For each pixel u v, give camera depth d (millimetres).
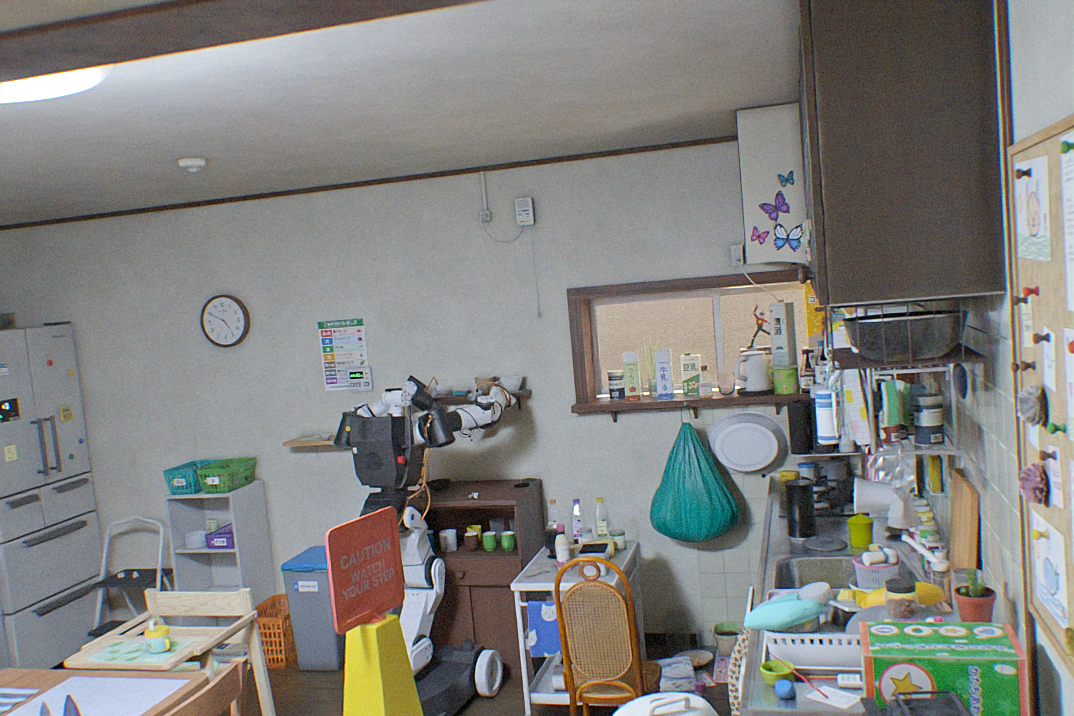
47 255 5498
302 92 2703
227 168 4059
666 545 4758
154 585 5554
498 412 4360
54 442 5157
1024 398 1697
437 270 4908
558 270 4748
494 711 4239
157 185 4400
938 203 2027
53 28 876
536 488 4808
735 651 3028
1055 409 1627
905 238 2051
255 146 3557
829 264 2096
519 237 4780
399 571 2505
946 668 1800
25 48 924
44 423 5167
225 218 5184
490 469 4951
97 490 5584
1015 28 1787
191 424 5375
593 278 4708
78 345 5510
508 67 2621
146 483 5493
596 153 4626
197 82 2472
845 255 2086
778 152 3686
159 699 2905
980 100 1986
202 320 5246
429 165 4559
